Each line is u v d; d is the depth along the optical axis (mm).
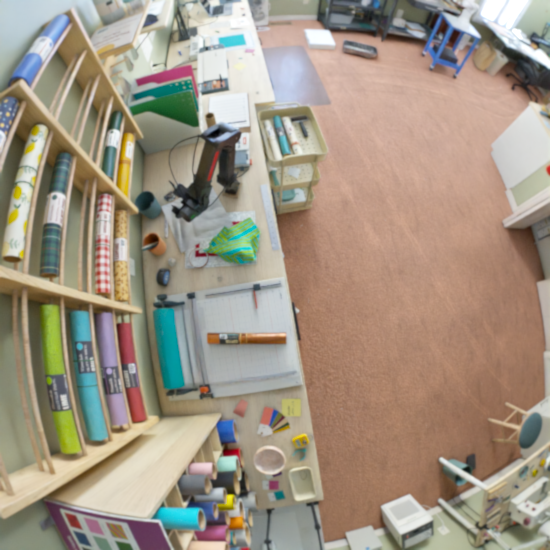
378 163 2332
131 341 781
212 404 1071
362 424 1878
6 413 309
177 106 1130
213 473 606
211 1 1965
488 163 2407
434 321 2045
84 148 728
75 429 416
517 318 2049
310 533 1060
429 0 1987
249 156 1306
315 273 2113
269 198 1258
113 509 316
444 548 1111
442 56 2466
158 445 685
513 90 2794
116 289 797
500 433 1812
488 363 1964
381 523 1663
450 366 1966
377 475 1779
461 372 1954
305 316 2047
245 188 1268
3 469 198
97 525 291
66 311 599
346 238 2174
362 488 1755
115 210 885
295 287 2090
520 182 2120
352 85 2557
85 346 540
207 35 1767
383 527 1651
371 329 2031
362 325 2036
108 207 748
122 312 799
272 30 2799
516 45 2175
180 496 463
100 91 706
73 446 390
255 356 1101
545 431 1457
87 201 759
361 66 2648
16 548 153
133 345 789
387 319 2047
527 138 1814
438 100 2580
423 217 2230
